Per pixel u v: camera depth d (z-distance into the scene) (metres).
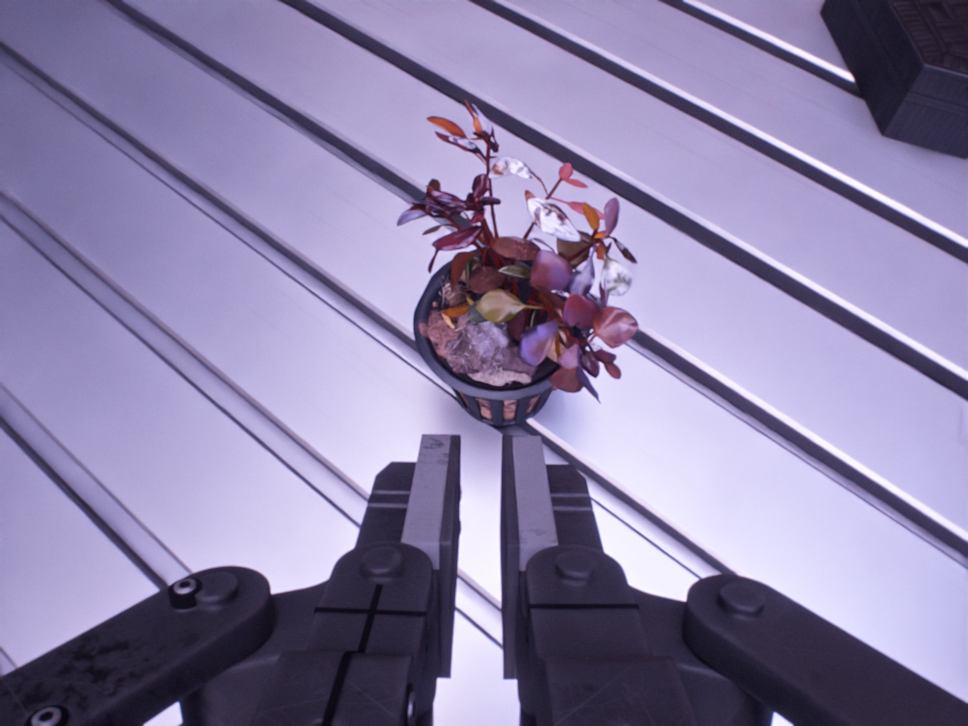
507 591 0.100
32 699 0.069
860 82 0.328
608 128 0.324
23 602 0.240
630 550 0.242
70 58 0.356
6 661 0.243
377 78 0.342
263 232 0.308
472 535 0.246
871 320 0.279
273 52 0.352
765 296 0.284
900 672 0.075
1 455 0.264
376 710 0.063
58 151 0.329
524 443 0.126
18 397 0.274
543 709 0.069
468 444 0.260
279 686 0.065
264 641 0.084
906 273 0.286
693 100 0.331
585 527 0.109
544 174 0.314
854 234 0.295
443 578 0.099
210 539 0.248
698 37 0.348
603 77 0.338
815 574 0.237
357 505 0.264
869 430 0.258
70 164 0.325
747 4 0.358
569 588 0.087
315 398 0.270
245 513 0.252
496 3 0.367
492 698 0.224
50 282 0.297
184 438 0.265
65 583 0.243
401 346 0.292
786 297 0.283
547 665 0.068
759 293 0.284
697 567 0.251
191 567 0.244
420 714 0.093
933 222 0.297
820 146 0.316
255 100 0.355
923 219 0.298
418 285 0.291
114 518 0.265
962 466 0.251
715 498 0.249
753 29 0.350
